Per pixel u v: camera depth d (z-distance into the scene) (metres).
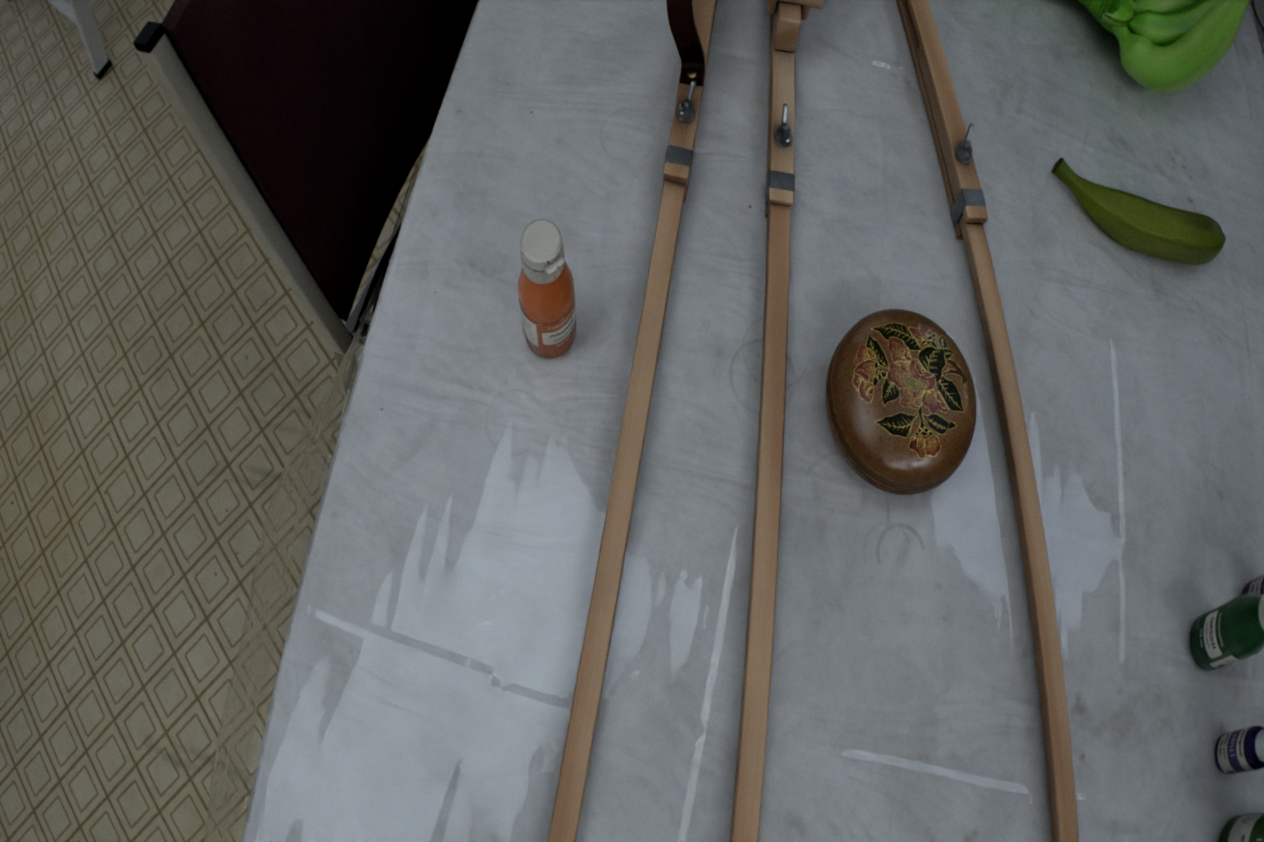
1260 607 0.427
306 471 1.327
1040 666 0.485
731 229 0.602
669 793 0.480
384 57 0.844
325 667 0.502
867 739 0.488
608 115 0.635
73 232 1.487
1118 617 0.508
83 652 1.220
